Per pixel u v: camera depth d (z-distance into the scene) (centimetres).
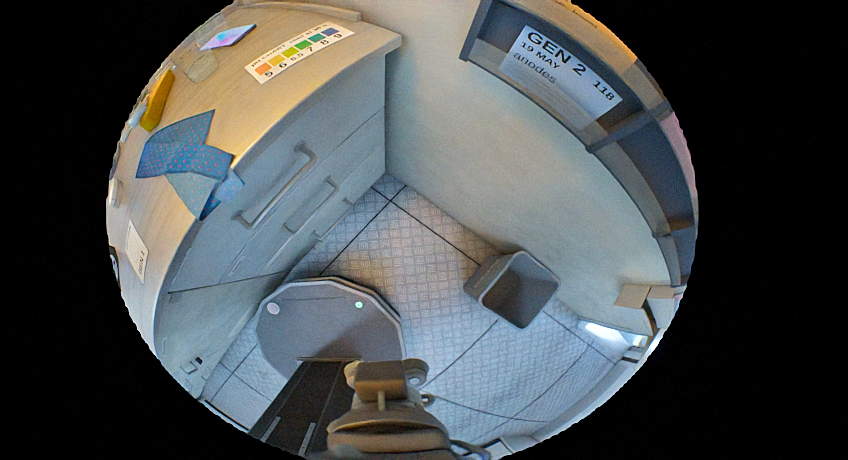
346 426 9.4
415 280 113.7
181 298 34.7
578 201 42.9
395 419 9.8
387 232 116.0
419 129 62.5
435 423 10.1
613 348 110.9
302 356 82.0
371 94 46.0
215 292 49.1
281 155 38.3
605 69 15.7
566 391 105.8
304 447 22.3
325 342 83.6
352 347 83.9
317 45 29.1
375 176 102.5
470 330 111.4
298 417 38.5
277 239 64.2
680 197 17.2
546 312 114.0
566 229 55.2
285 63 28.5
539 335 112.1
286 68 28.4
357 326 85.3
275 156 37.0
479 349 110.1
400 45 32.9
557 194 46.6
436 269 114.8
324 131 43.9
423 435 8.6
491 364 108.9
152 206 24.8
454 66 34.2
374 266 113.7
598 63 15.8
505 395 105.8
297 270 111.5
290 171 44.9
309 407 45.2
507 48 23.7
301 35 29.5
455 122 49.6
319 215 80.7
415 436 8.5
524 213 64.8
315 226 86.1
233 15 31.9
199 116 26.9
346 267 113.0
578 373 108.3
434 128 57.3
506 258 93.7
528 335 111.9
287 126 29.7
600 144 24.8
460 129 50.8
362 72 36.9
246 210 40.8
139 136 26.1
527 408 103.7
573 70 19.6
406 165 94.3
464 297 113.5
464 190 79.6
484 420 102.1
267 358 80.7
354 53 29.3
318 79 28.4
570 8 9.5
